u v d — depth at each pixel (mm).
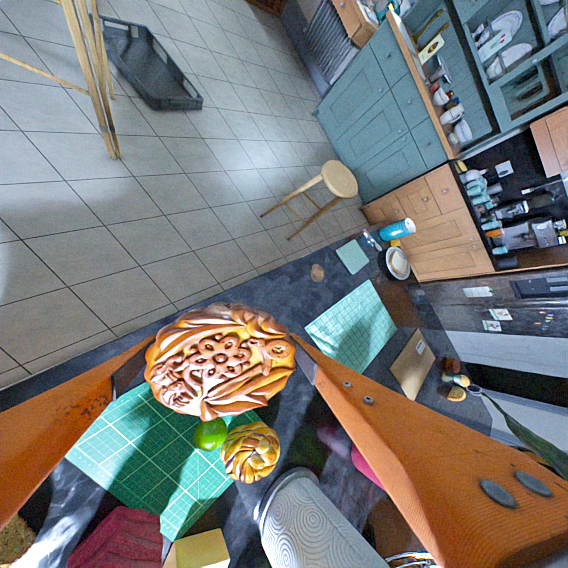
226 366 94
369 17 1575
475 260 1932
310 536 297
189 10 1590
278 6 2140
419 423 52
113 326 994
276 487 375
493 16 1427
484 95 1657
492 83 1448
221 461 342
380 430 51
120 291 1034
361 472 509
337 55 2036
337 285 588
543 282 1707
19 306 842
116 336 994
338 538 290
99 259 1012
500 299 1906
